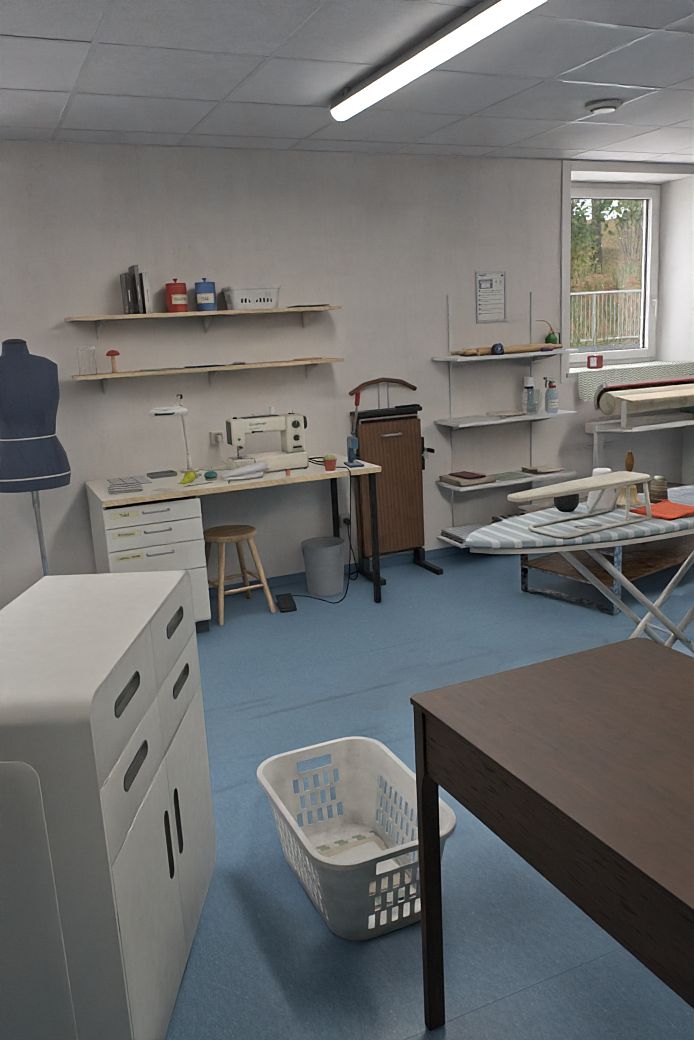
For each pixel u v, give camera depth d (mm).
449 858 2370
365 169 4704
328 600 4661
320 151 4571
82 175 4124
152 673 1825
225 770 2909
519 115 4007
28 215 4061
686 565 2684
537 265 5276
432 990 1770
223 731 3194
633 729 1472
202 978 1976
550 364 5456
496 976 1936
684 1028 1770
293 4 2490
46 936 1528
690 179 5749
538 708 1569
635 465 5908
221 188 4405
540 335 5383
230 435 4300
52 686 1490
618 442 5807
